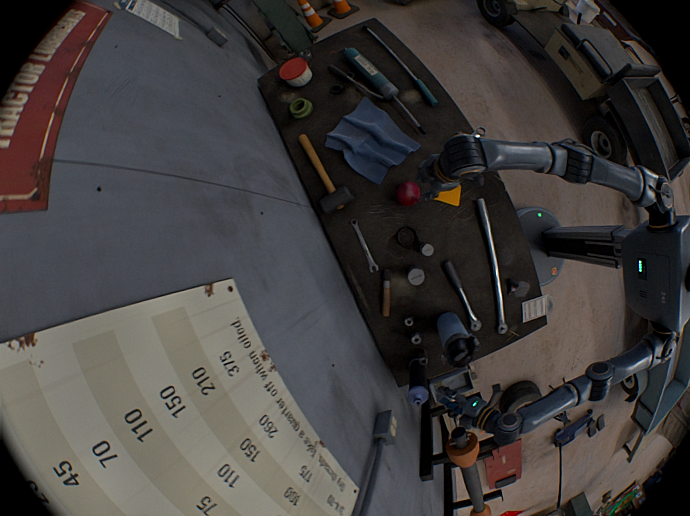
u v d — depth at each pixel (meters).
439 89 0.648
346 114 0.754
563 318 1.323
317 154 0.804
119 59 0.166
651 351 0.196
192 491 0.126
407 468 0.614
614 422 1.042
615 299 1.109
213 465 0.169
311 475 0.279
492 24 1.053
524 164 0.328
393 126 0.717
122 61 0.175
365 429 0.512
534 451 1.445
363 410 0.552
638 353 0.235
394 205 0.758
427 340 0.783
